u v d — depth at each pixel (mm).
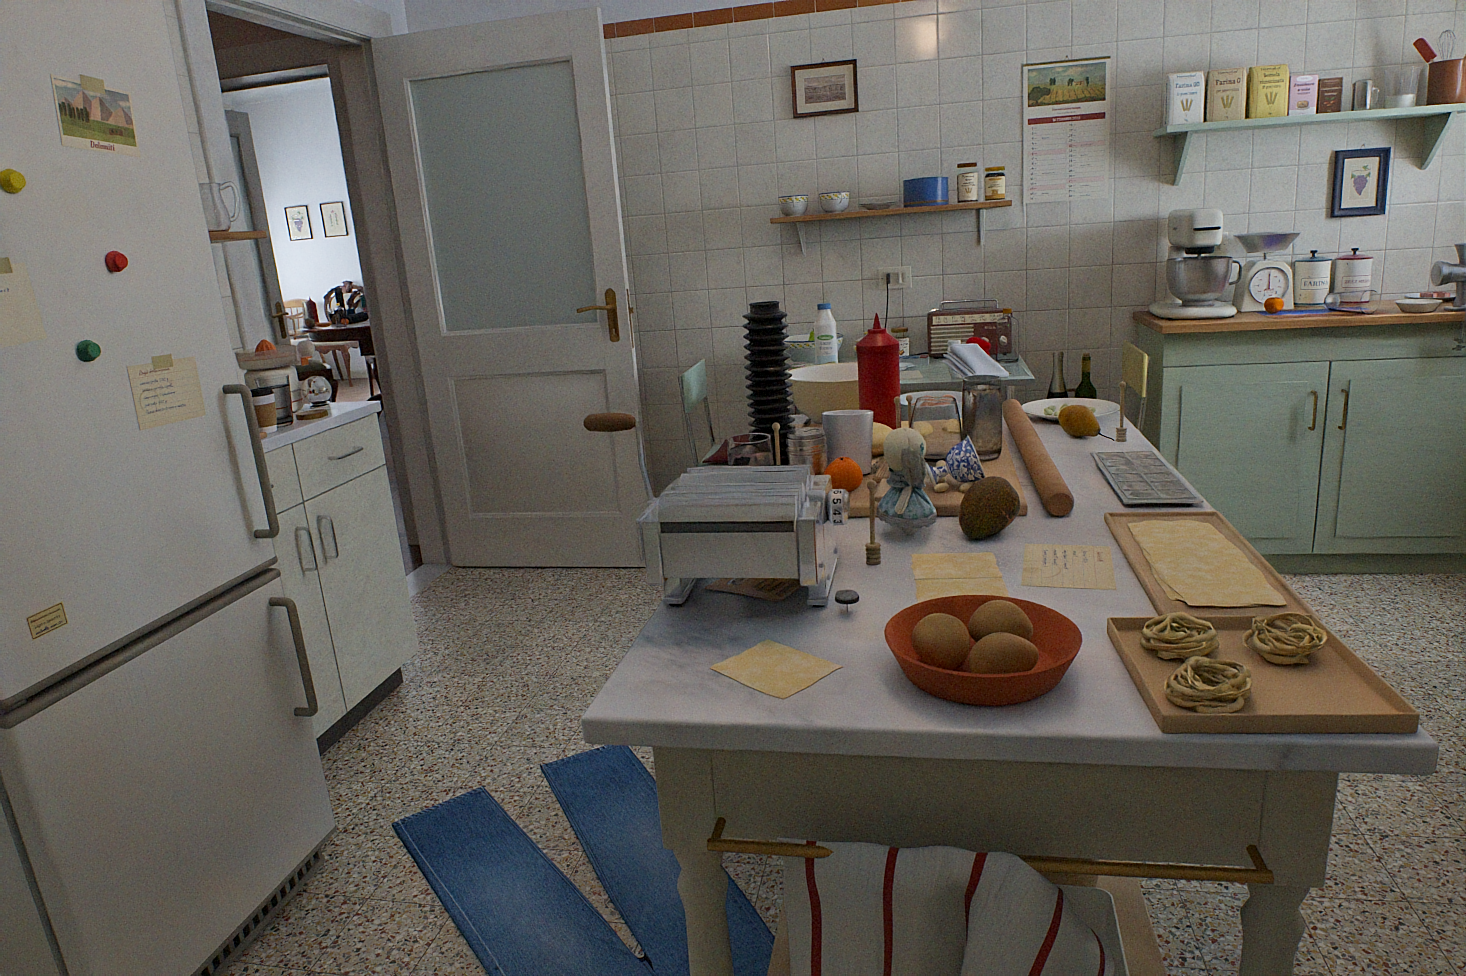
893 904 851
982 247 3408
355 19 3255
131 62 1491
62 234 1367
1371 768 732
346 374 10414
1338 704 780
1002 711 821
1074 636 870
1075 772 838
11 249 1288
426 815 2164
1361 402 2923
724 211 3560
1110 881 1449
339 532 2464
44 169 1338
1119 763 774
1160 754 765
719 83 3435
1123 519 1273
